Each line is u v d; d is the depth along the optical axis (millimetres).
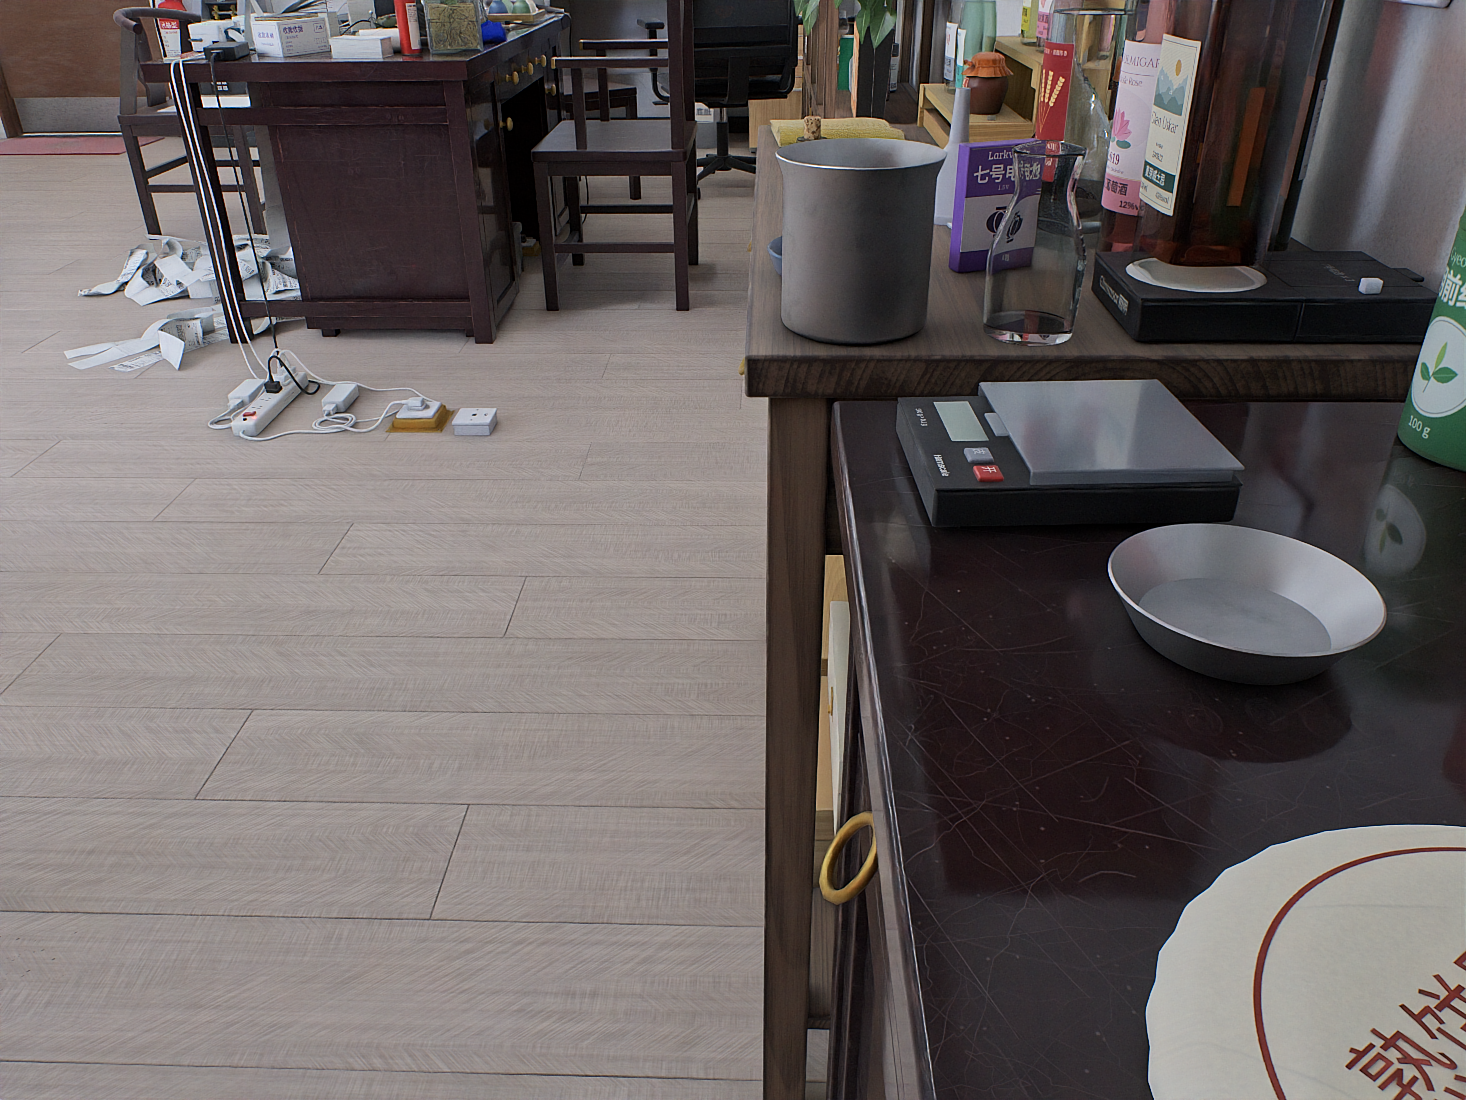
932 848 321
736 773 1532
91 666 1774
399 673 1747
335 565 2045
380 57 2777
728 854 1399
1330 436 571
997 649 408
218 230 2990
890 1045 492
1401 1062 232
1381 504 505
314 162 2932
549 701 1679
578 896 1342
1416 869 279
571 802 1486
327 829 1447
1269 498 511
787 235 695
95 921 1317
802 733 847
